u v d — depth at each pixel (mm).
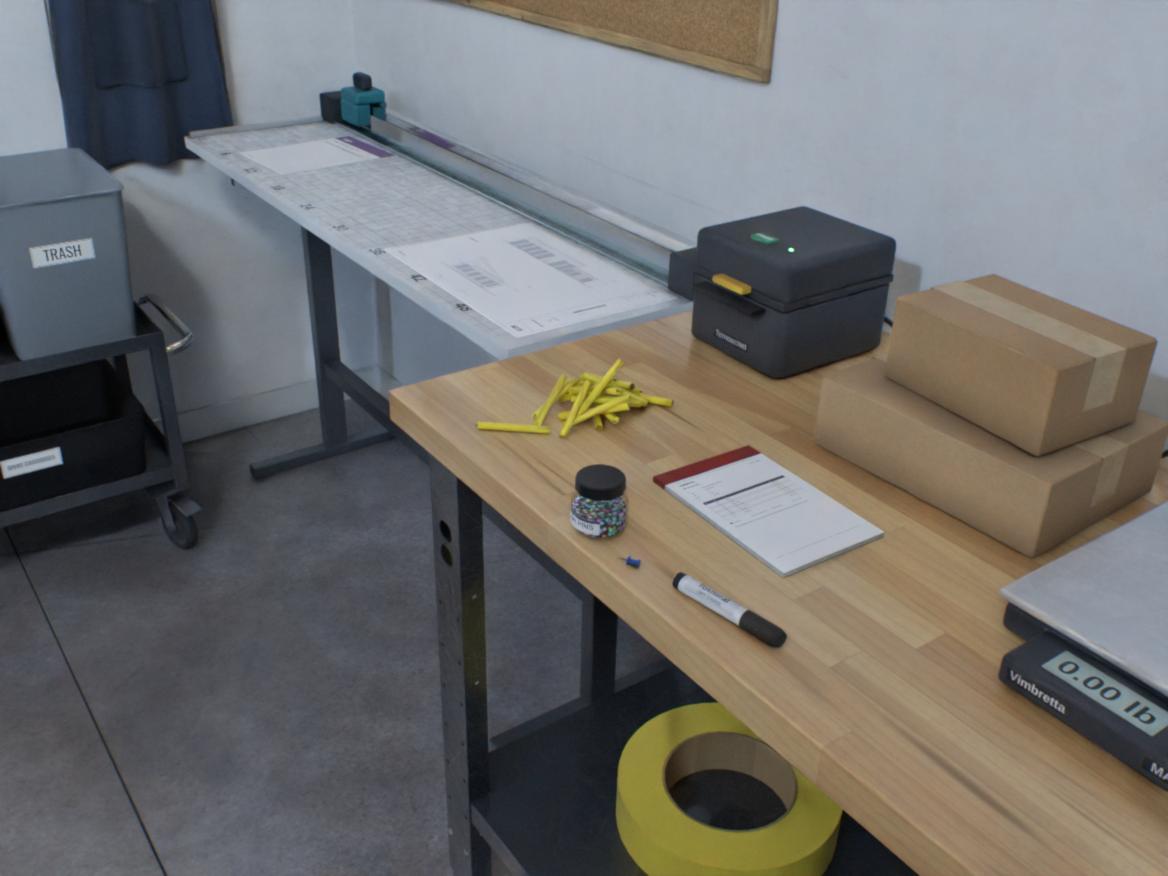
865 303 1535
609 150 2202
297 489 2969
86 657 2365
